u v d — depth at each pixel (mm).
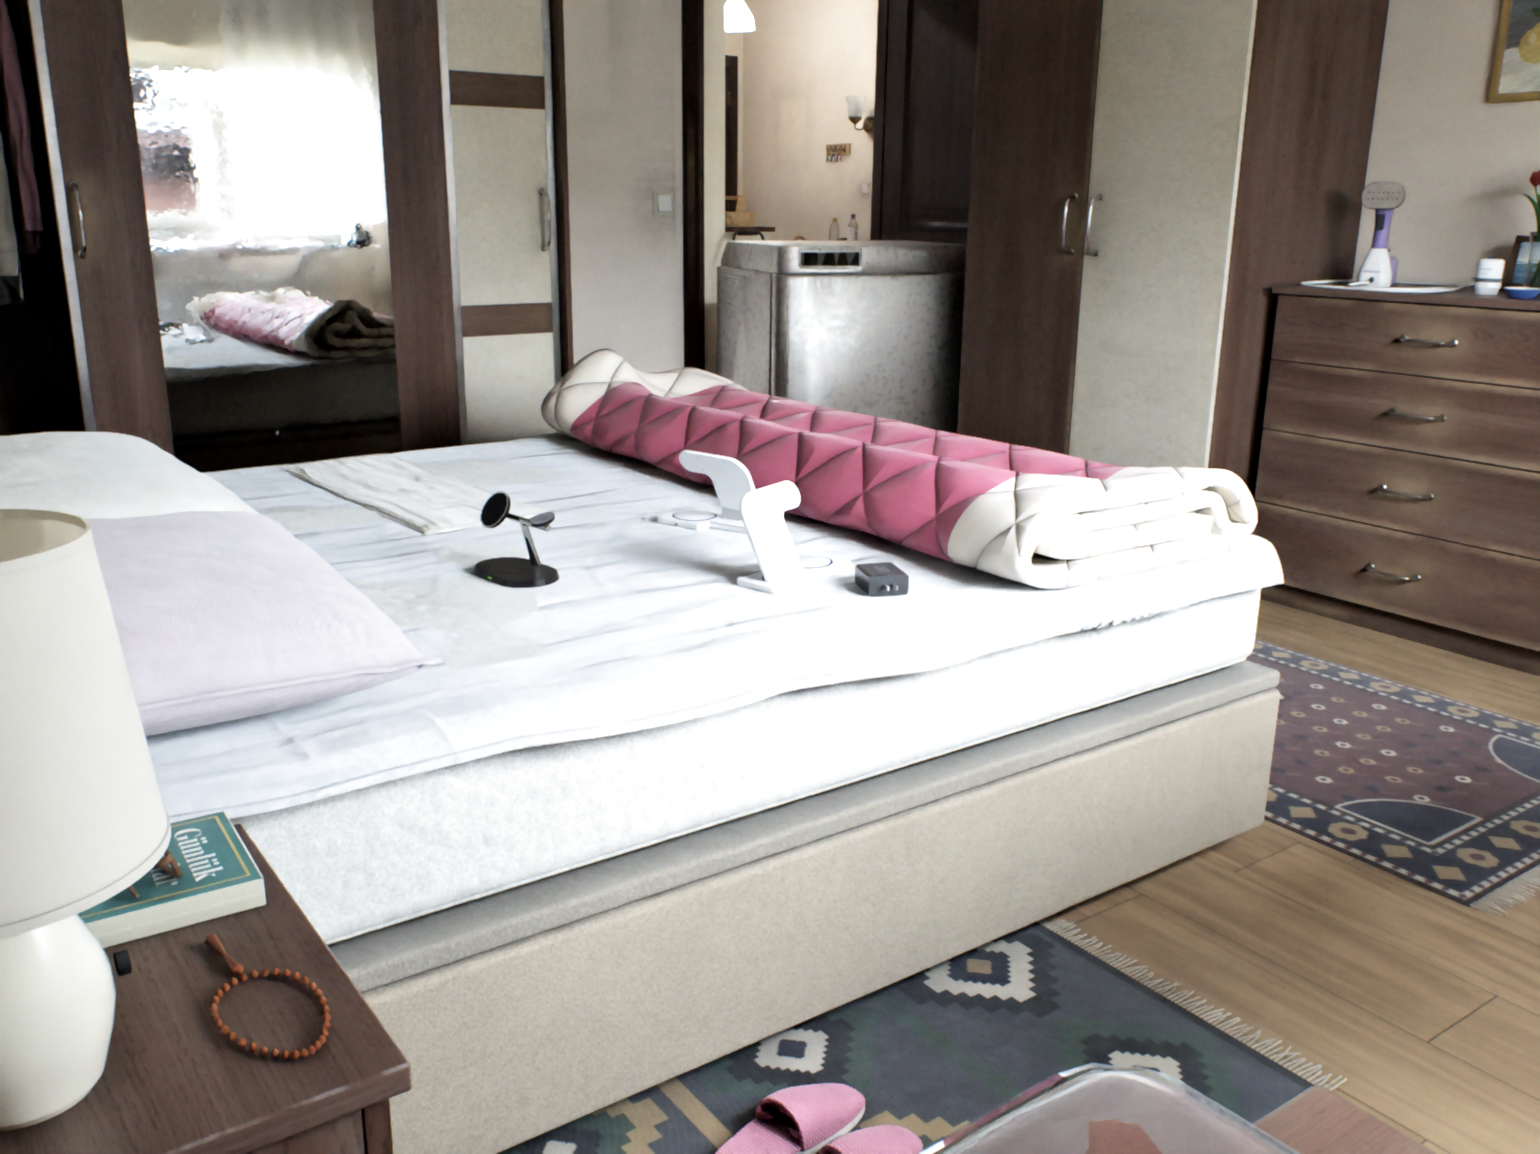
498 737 1362
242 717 1323
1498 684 3159
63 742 721
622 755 1498
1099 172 3815
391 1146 880
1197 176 3551
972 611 1775
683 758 1550
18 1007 767
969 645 1739
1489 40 3488
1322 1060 1760
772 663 1576
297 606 1371
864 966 1785
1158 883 2216
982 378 4330
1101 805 2016
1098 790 2002
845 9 8515
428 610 1745
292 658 1314
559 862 1484
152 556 1457
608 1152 1566
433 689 1468
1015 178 4080
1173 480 1973
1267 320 3684
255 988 937
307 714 1394
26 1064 772
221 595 1359
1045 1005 1861
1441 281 3687
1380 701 3019
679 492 2476
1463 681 3177
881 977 1810
